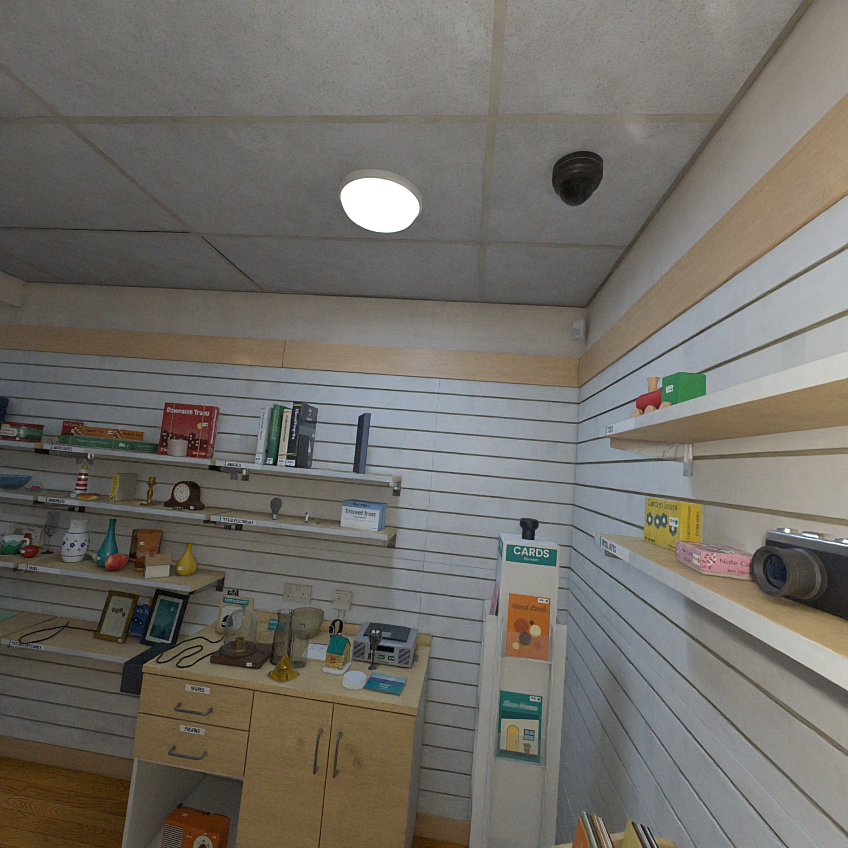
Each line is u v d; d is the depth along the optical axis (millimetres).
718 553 650
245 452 2300
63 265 2273
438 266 1900
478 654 2068
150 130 1225
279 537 2232
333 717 1572
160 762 1643
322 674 1716
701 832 863
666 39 846
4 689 2308
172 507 2079
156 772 1764
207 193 1504
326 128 1158
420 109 1066
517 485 2130
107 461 2381
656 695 1099
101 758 2206
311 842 1536
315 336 2344
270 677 1646
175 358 2388
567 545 2087
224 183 1437
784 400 482
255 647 1828
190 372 2382
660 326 1227
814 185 684
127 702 2228
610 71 922
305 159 1285
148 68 1021
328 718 1574
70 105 1157
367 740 1551
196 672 1645
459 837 1988
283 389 2314
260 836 1557
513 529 2110
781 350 745
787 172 749
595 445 1801
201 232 1785
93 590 2314
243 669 1699
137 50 977
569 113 1038
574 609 1921
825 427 634
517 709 1252
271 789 1569
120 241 1935
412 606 2124
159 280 2362
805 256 707
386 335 2302
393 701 1569
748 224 848
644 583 1220
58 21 926
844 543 482
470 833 1248
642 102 990
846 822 557
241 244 1874
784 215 748
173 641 2042
